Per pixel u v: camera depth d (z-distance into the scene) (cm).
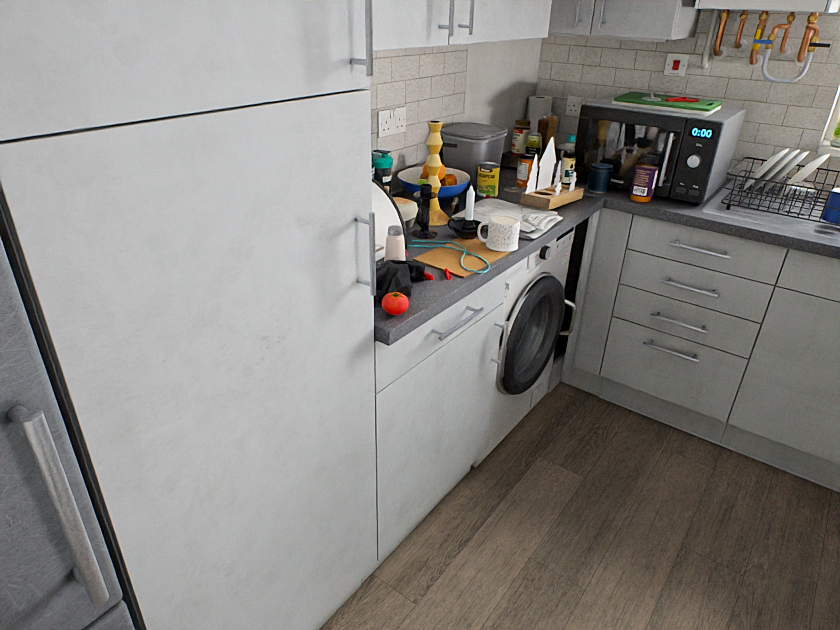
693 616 166.0
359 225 110.8
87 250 71.0
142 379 82.8
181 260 82.0
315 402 116.7
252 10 78.9
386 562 179.3
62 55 62.5
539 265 202.6
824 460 209.0
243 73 80.8
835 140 214.4
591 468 217.5
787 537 191.5
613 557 183.0
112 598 85.5
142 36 68.5
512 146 258.9
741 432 223.6
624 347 232.8
